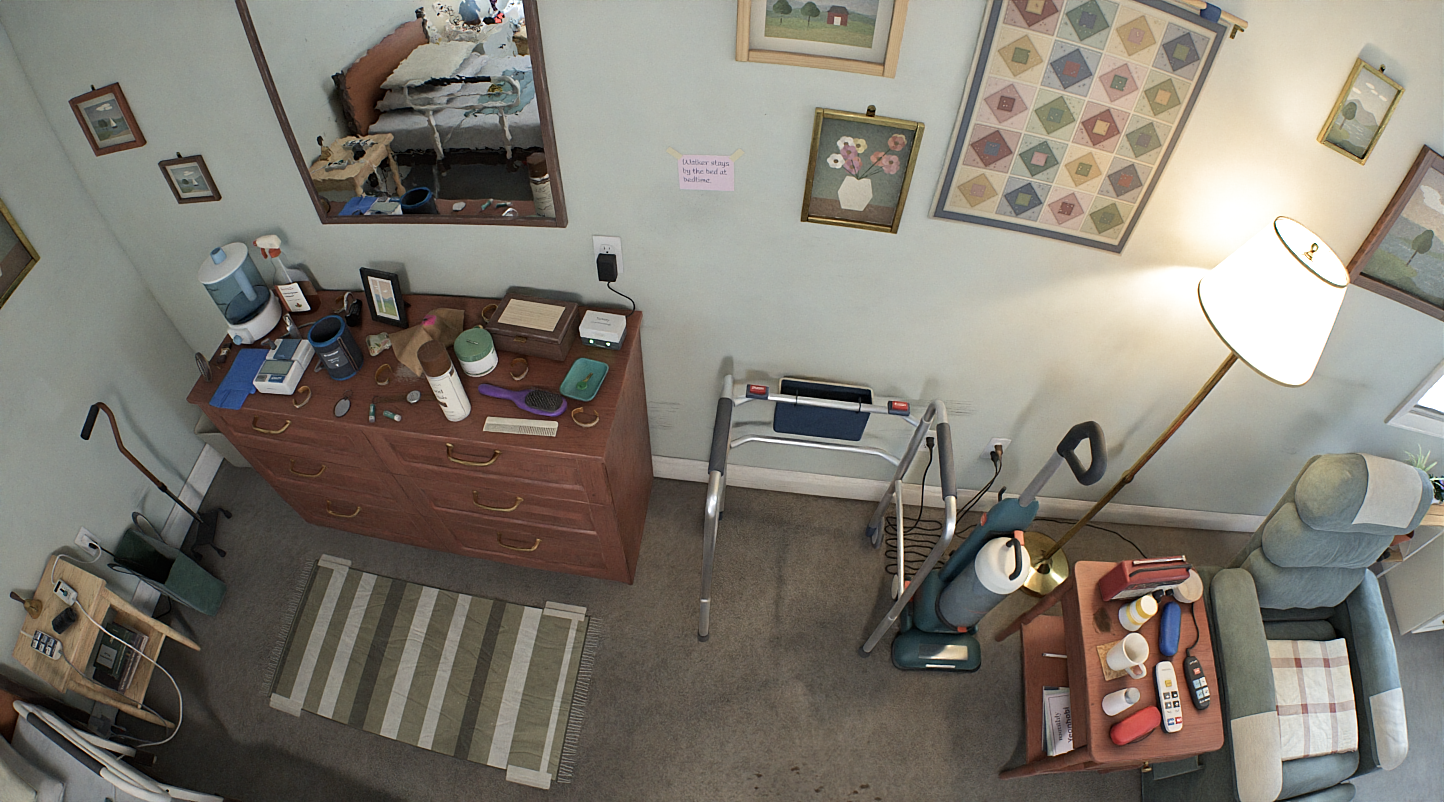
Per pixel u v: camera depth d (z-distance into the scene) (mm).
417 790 1665
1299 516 1273
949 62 1021
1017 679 1896
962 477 2133
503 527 1818
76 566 1400
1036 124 1071
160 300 1872
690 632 2015
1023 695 1861
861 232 1384
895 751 1777
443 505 1767
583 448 1404
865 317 1596
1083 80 970
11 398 1243
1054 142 1093
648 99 1182
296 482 1830
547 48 1103
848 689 1901
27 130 1106
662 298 1639
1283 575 1344
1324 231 1050
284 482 1847
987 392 1757
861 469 2170
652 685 1909
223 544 2118
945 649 1883
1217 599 1425
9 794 803
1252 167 1001
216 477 2299
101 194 1440
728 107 1178
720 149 1261
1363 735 1169
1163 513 2148
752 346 1744
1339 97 784
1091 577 1486
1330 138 863
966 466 2075
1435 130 712
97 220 1506
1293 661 1355
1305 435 1645
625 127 1241
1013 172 1171
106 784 1058
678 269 1551
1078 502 2164
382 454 1561
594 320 1544
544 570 2132
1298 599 1376
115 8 928
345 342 1449
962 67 1023
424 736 1766
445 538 1973
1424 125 721
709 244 1475
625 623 2029
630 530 1942
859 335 1652
